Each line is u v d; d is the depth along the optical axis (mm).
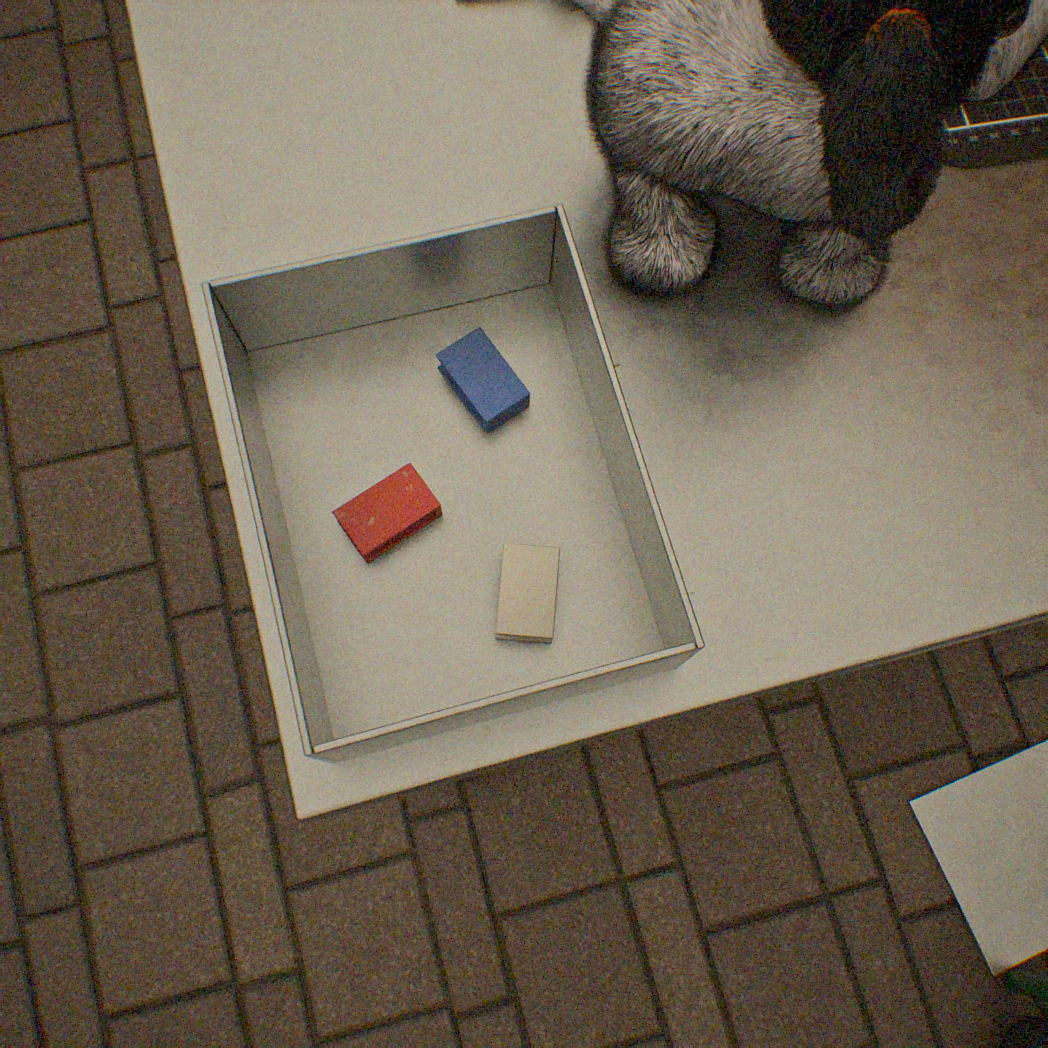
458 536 413
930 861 1211
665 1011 1162
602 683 376
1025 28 317
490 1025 1151
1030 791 1231
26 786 1205
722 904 1194
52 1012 1141
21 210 1408
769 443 427
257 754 1227
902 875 1206
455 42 476
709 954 1182
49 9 1499
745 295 446
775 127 360
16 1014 1138
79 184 1421
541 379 432
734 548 415
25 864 1181
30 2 1502
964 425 432
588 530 415
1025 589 414
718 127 363
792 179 369
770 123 360
